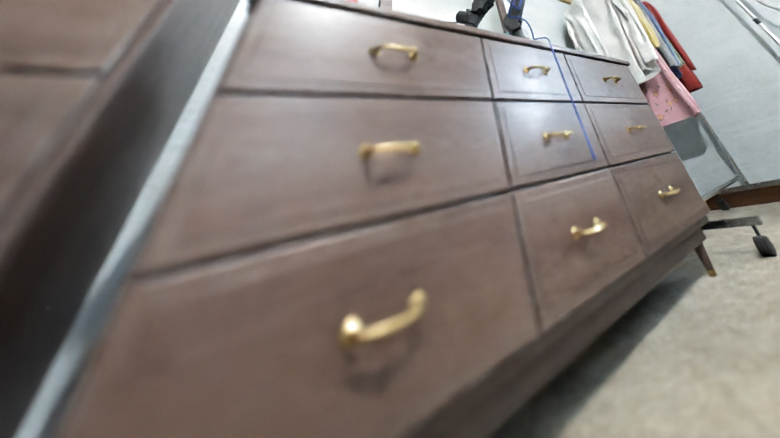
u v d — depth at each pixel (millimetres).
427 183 480
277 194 363
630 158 890
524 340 428
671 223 811
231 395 263
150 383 245
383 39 605
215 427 250
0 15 317
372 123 486
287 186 373
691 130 2023
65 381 422
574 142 773
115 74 357
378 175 444
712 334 624
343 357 315
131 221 538
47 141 288
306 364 298
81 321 455
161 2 423
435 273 411
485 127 624
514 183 584
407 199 449
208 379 261
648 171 903
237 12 871
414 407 325
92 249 425
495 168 577
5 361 307
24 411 376
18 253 277
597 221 645
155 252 286
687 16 2229
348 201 402
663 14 2381
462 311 403
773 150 1676
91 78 330
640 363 592
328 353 311
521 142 660
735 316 666
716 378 501
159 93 492
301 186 382
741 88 1861
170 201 311
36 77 307
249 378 274
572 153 742
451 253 439
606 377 579
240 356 278
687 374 531
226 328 283
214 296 290
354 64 532
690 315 719
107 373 237
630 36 1629
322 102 461
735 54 1930
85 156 337
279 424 268
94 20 360
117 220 482
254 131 387
